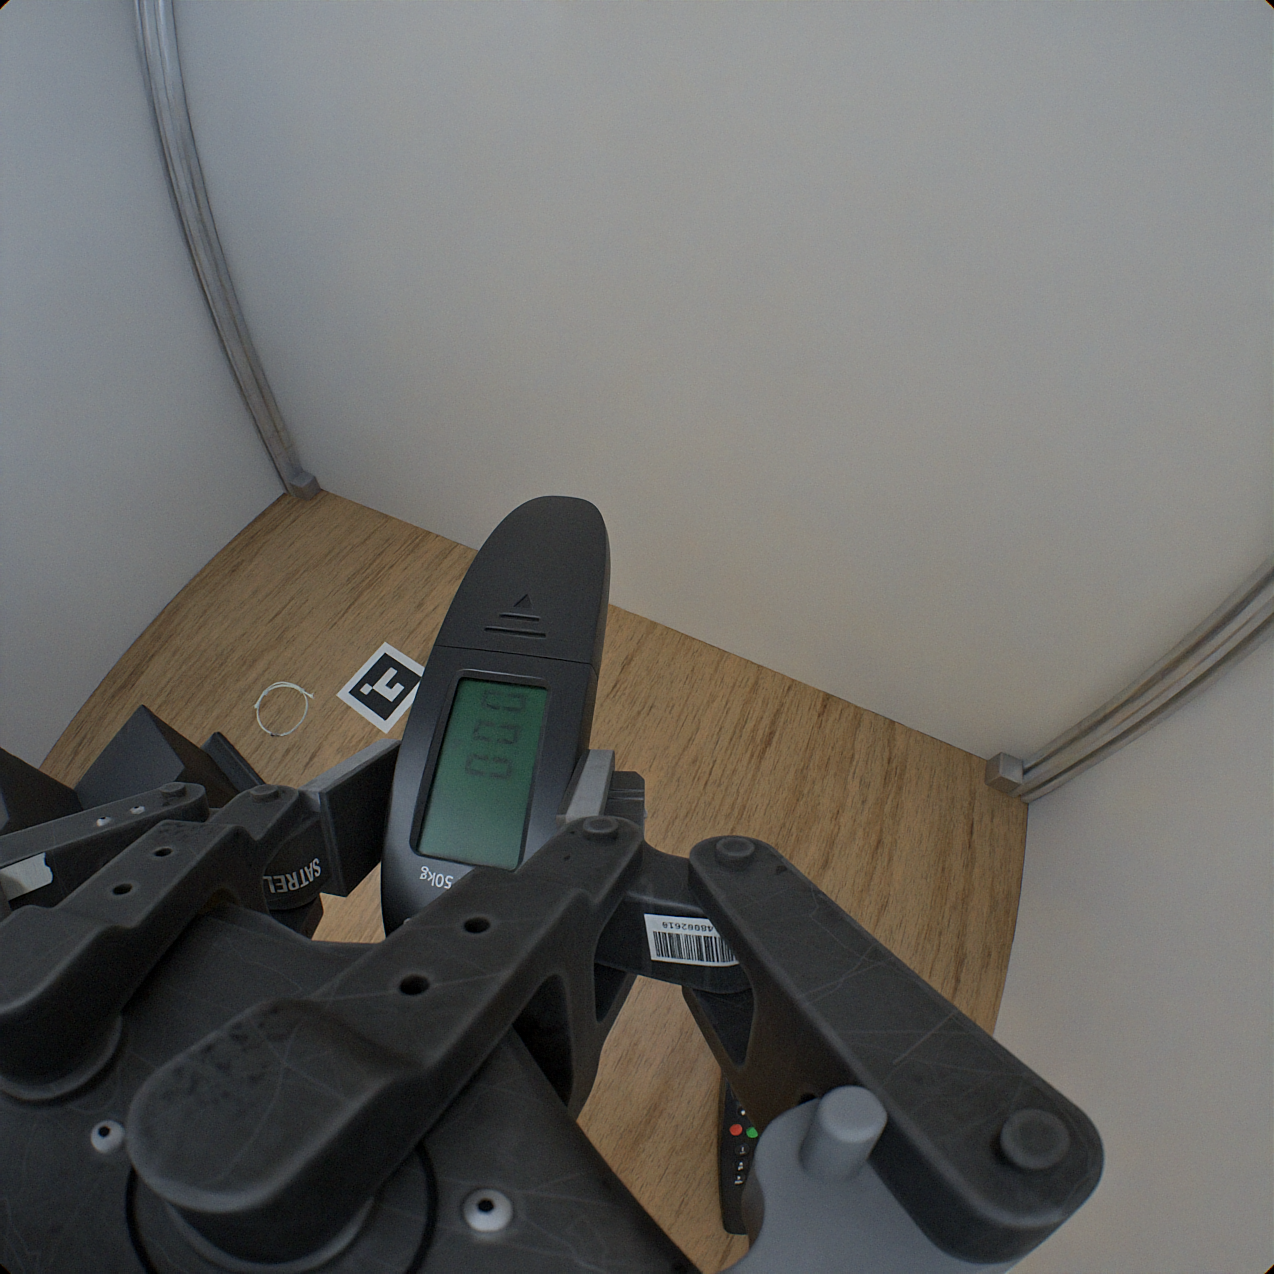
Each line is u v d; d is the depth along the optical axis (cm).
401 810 9.3
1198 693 23.0
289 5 13.2
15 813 15.1
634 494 39.6
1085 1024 20.5
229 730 40.5
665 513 39.8
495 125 20.5
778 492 33.7
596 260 26.0
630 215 23.1
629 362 30.8
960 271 18.2
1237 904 13.9
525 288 29.2
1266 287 8.8
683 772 42.2
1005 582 29.8
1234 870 15.2
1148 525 21.3
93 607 38.4
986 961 32.5
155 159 22.3
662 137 18.9
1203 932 15.4
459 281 30.3
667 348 29.0
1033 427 21.9
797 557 37.2
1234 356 12.2
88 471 33.0
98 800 24.1
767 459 32.1
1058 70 8.5
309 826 7.4
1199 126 6.1
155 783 25.9
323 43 16.2
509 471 43.7
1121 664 28.5
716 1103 27.0
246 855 5.3
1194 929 16.2
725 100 16.3
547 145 20.9
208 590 50.2
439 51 16.8
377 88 19.2
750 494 34.9
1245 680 18.9
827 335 24.2
